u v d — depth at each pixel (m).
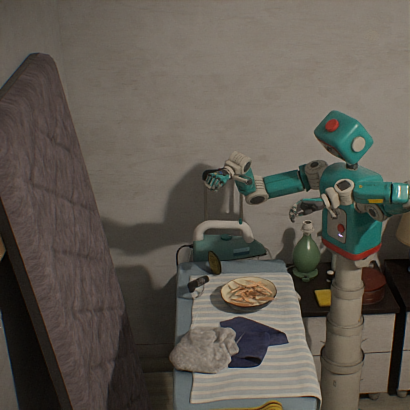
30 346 2.240
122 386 2.480
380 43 2.916
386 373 3.134
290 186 2.458
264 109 2.998
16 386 2.083
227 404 1.901
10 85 1.989
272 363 2.055
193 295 2.362
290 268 3.248
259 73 2.930
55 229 2.004
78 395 2.038
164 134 3.012
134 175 3.083
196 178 3.111
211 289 2.399
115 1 2.767
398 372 3.172
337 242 2.439
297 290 3.083
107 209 3.143
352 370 2.643
